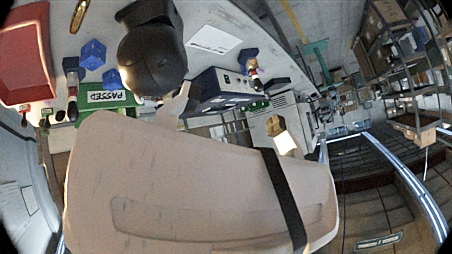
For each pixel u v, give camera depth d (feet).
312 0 3.569
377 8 2.495
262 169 0.285
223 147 0.270
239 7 0.729
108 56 0.742
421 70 2.441
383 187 7.728
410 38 4.812
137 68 0.434
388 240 1.836
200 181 0.220
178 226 0.178
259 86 1.301
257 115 4.440
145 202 0.168
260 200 0.250
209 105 1.784
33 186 3.895
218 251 0.168
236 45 1.176
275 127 0.442
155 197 0.178
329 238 0.239
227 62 1.480
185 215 0.191
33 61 0.279
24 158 3.498
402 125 3.613
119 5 0.431
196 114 2.149
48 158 1.053
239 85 1.746
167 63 0.479
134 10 0.455
